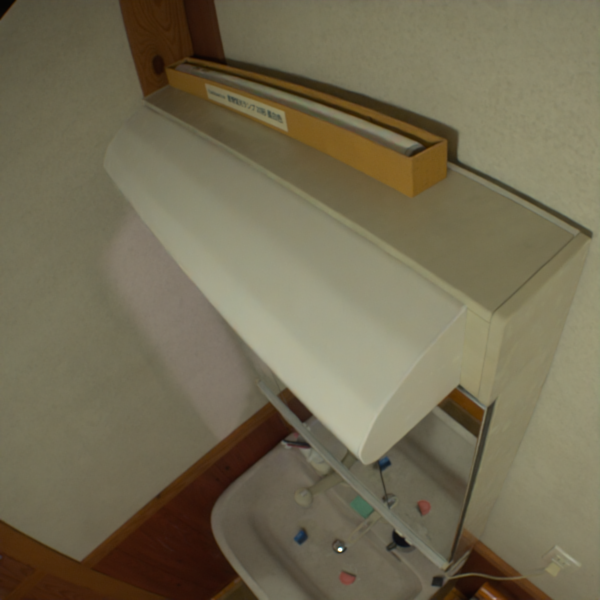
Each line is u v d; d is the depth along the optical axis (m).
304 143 0.462
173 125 0.551
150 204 0.502
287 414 1.276
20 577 1.019
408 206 0.387
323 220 0.391
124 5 0.492
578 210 0.369
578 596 0.927
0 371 0.669
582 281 0.416
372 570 1.510
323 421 0.355
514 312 0.315
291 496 1.668
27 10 0.356
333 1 0.395
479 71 0.347
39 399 0.786
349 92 0.483
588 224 0.370
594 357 0.463
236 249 0.408
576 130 0.320
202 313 1.071
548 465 0.671
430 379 0.350
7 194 0.530
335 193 0.403
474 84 0.360
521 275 0.336
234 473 1.528
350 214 0.383
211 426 1.319
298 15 0.445
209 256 0.422
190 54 0.657
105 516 1.124
